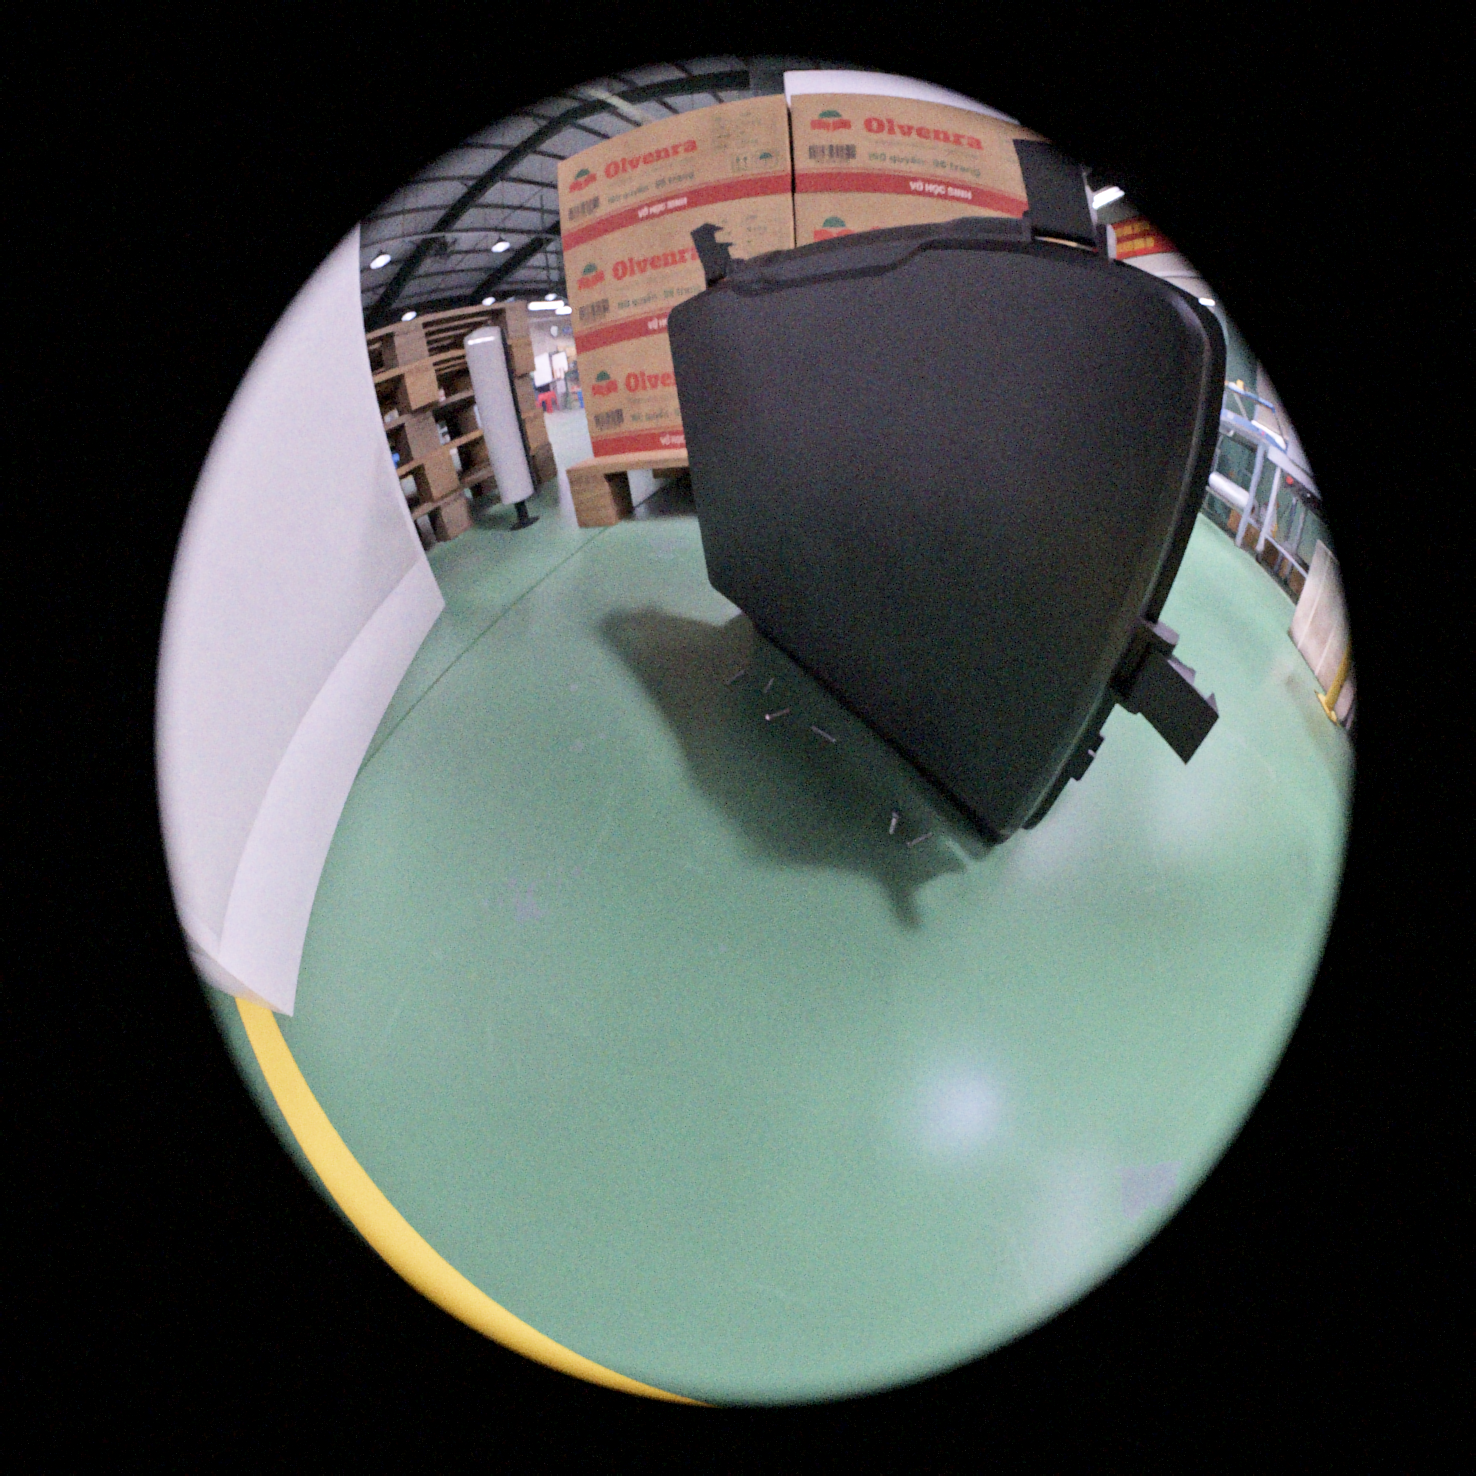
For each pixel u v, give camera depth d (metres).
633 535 0.822
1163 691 0.125
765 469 0.275
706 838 0.339
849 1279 0.123
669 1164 0.180
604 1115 0.198
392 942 0.262
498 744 0.424
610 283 0.567
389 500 0.497
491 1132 0.178
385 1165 0.131
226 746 0.175
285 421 0.205
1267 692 0.418
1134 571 0.107
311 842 0.293
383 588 0.494
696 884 0.311
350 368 0.311
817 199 0.397
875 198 0.370
